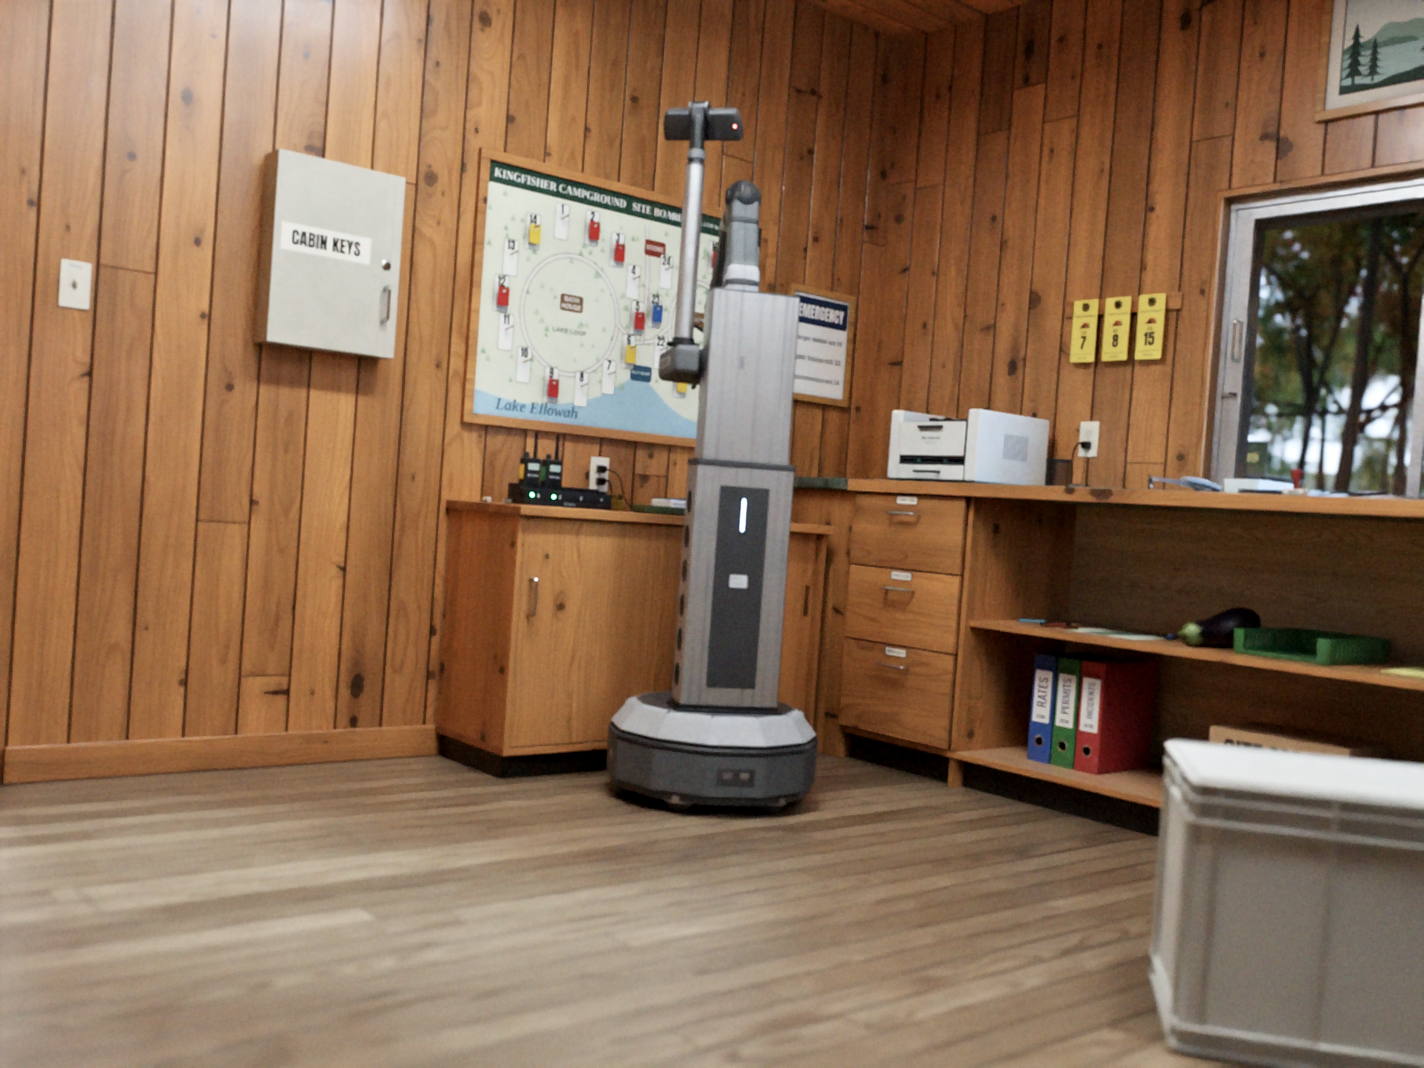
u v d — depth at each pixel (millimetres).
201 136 3439
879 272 5054
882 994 2220
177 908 2401
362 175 3627
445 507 3951
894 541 4230
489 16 3943
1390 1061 1989
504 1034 1943
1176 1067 2000
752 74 4597
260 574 3609
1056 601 4309
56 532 3278
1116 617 4215
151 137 3362
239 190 3510
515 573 3653
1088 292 4359
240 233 3518
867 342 5036
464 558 3870
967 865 3115
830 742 4436
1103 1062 1999
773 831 3313
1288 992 2020
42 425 3243
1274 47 3904
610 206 4241
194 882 2561
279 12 3548
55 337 3250
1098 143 4354
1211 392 4040
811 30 4758
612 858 2952
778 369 3523
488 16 3941
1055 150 4483
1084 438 4342
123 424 3362
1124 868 3194
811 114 4783
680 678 3493
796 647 4381
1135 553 4173
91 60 3262
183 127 3410
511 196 4011
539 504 3862
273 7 3537
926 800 3822
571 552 3770
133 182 3341
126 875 2575
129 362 3362
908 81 5007
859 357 5014
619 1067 1858
